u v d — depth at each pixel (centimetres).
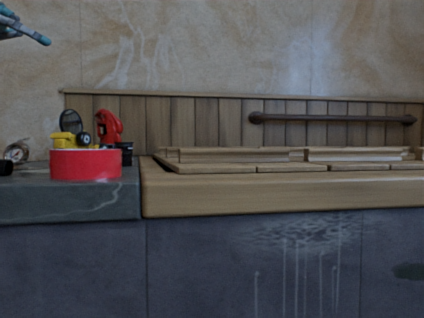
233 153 69.4
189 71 145.3
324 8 155.7
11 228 43.3
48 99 134.9
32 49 132.5
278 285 51.3
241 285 50.1
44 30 132.9
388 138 165.7
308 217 51.6
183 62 144.5
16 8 130.4
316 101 156.7
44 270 44.4
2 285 43.5
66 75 135.6
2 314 43.8
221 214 47.8
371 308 54.9
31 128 134.4
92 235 45.4
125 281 46.7
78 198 43.6
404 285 55.9
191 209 46.6
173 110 143.9
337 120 152.1
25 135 134.1
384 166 63.8
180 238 47.8
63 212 43.4
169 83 144.0
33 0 131.4
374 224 54.0
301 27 154.1
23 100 133.1
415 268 56.0
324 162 70.1
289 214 50.9
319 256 52.4
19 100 132.8
